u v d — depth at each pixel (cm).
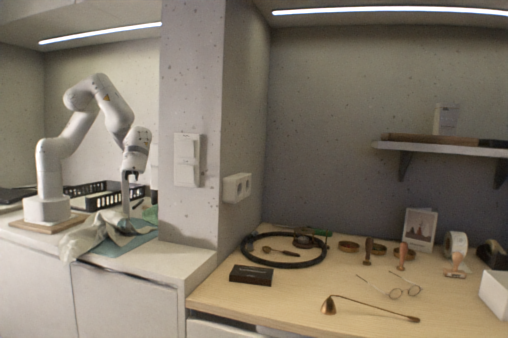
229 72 79.9
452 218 104.5
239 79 87.6
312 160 117.9
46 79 157.4
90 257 73.4
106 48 142.0
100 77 88.9
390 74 105.6
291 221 123.4
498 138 96.7
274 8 97.0
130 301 71.0
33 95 152.9
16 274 85.6
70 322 79.7
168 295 67.1
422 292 71.1
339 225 117.6
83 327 78.1
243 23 86.7
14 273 85.9
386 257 93.6
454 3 79.8
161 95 82.0
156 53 133.7
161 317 68.6
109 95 89.5
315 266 85.5
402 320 59.4
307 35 112.9
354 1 87.4
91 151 151.9
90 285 74.8
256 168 112.8
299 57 114.8
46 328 84.2
